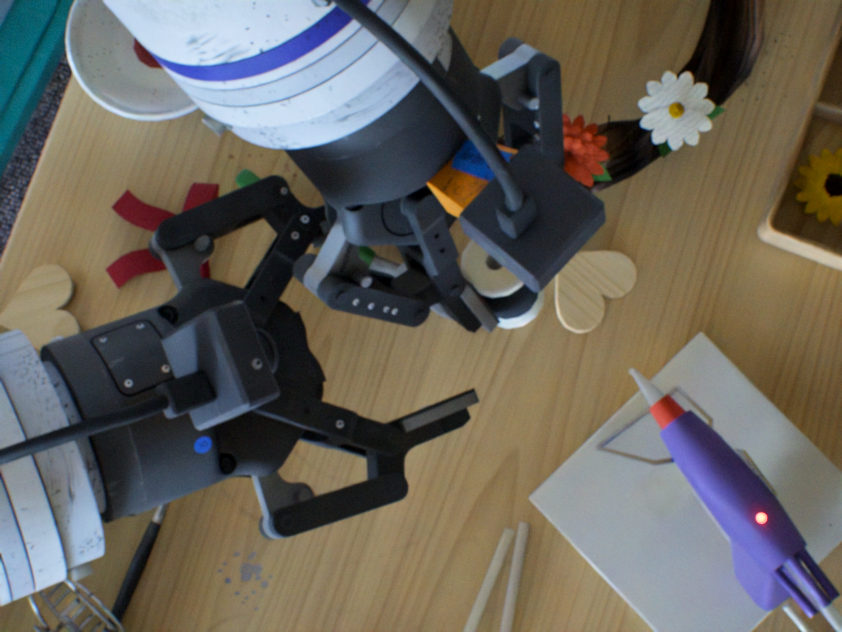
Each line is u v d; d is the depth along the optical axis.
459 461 0.869
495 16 0.910
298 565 0.861
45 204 0.898
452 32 0.497
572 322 0.874
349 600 0.858
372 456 0.585
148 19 0.415
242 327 0.478
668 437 0.759
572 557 0.859
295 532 0.558
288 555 0.862
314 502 0.563
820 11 0.906
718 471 0.744
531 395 0.874
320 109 0.445
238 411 0.476
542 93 0.555
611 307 0.881
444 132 0.493
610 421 0.863
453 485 0.867
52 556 0.509
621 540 0.852
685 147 0.895
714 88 0.866
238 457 0.557
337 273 0.546
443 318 0.882
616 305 0.881
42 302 0.882
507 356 0.878
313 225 0.584
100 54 0.900
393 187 0.501
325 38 0.423
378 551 0.862
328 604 0.858
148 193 0.897
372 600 0.858
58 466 0.500
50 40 1.567
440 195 0.500
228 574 0.862
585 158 0.841
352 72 0.437
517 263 0.466
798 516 0.853
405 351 0.879
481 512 0.864
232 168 0.899
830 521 0.852
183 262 0.571
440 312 0.869
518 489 0.866
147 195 0.897
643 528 0.853
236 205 0.575
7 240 1.675
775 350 0.875
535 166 0.474
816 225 0.882
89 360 0.526
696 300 0.880
